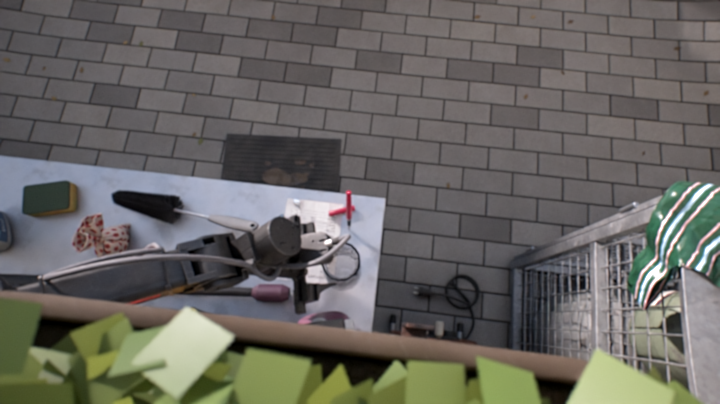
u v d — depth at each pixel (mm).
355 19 2055
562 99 1957
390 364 288
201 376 198
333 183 1846
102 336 216
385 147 1894
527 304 1726
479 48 2015
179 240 983
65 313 278
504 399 191
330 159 1876
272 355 191
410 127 1917
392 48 2016
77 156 1884
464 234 1796
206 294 928
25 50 2012
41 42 2023
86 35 2038
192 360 190
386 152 1888
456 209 1823
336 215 996
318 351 299
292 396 186
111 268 570
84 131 1913
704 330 760
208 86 1969
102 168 1026
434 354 272
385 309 1722
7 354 197
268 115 1933
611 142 1901
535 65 1993
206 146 1896
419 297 1733
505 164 1873
